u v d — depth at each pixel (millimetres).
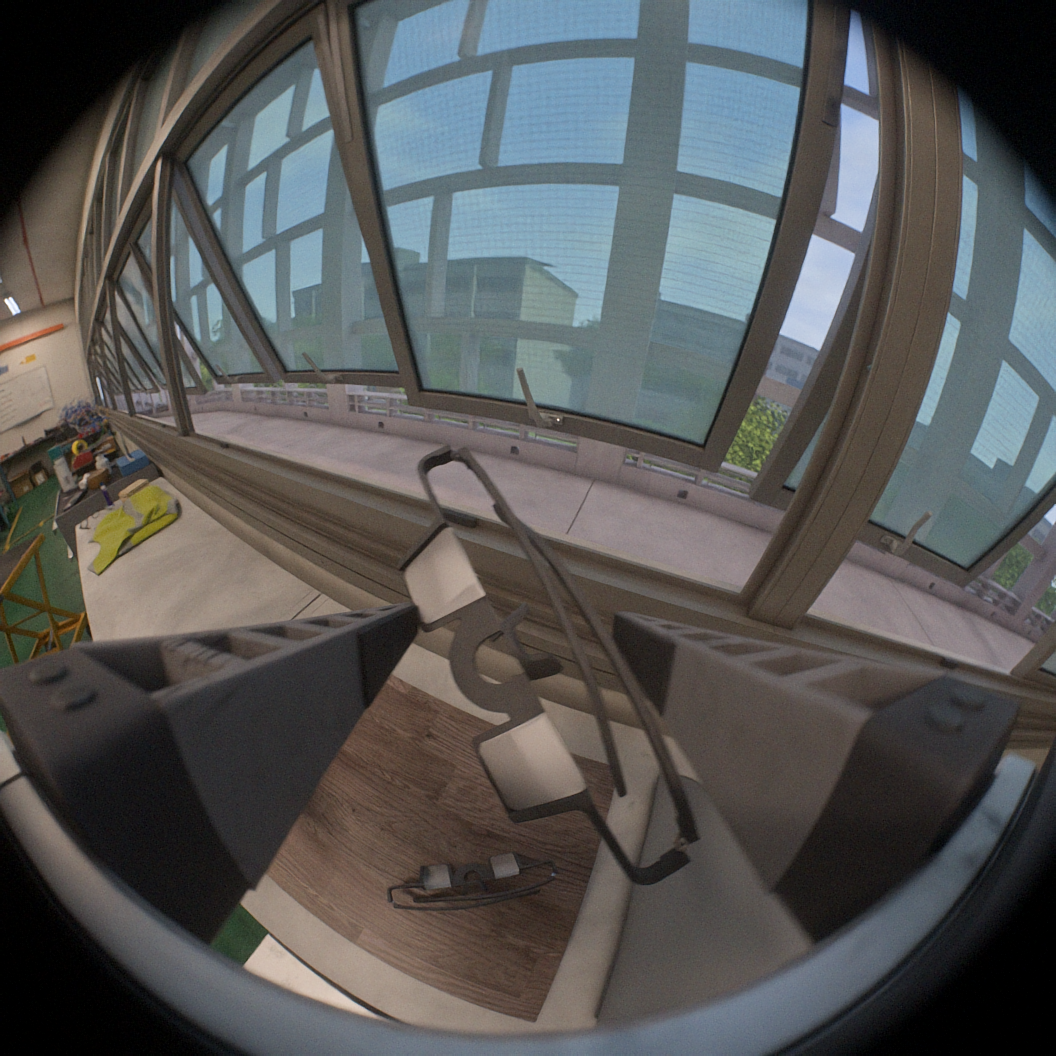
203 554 463
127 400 892
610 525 1300
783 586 261
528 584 353
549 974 116
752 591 299
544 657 83
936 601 1056
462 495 1373
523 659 81
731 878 168
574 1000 94
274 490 467
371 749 278
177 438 604
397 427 1950
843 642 267
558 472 1696
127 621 287
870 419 162
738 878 166
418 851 201
